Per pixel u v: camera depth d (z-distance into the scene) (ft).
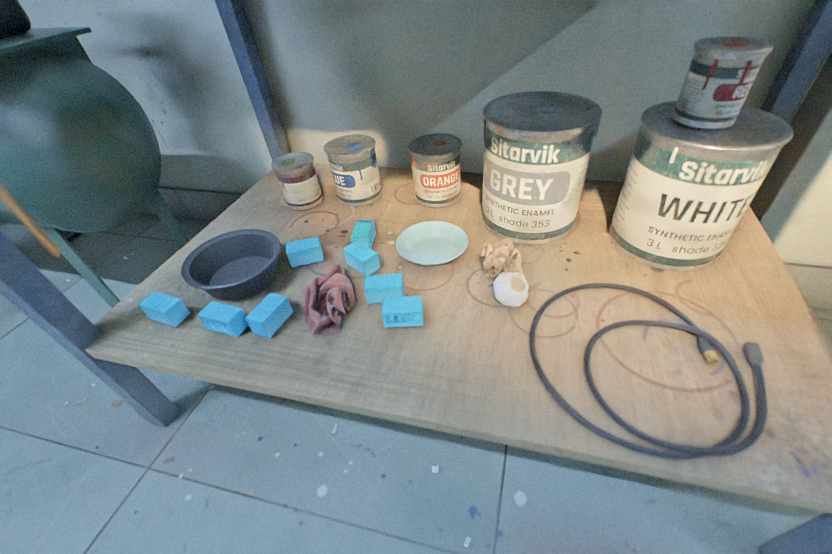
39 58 1.982
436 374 1.546
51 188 2.033
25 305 1.541
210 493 1.958
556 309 1.762
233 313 1.703
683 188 1.640
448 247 2.120
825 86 1.941
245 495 1.945
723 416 1.353
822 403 1.366
